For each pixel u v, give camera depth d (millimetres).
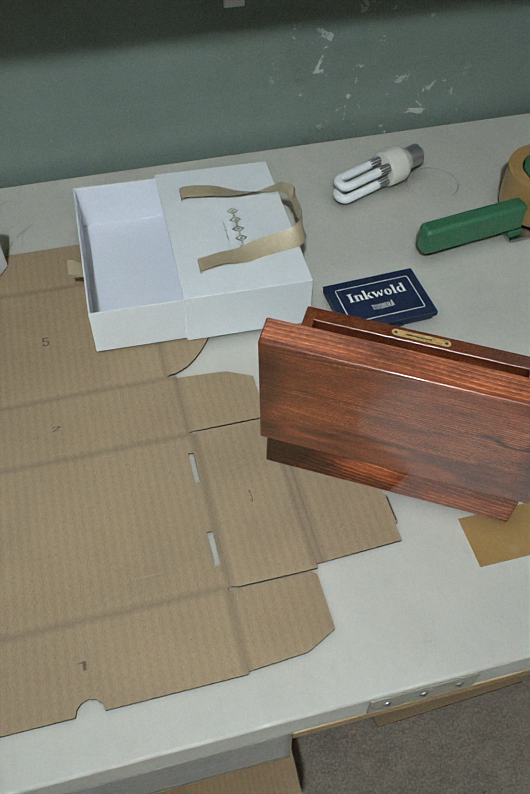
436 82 1013
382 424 563
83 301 825
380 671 589
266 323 526
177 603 618
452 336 803
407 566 642
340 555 645
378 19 925
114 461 700
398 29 941
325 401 559
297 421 597
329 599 624
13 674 581
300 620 610
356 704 576
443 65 996
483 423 524
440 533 662
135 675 582
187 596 621
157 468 696
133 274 846
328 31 921
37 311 815
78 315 812
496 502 650
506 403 496
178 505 673
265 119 992
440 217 922
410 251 884
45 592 622
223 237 803
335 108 1006
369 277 838
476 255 881
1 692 573
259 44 912
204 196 847
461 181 966
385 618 615
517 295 842
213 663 588
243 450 709
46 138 936
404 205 936
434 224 843
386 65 976
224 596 622
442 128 1038
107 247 874
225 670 585
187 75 919
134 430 722
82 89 900
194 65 912
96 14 838
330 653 597
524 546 655
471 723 1295
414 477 656
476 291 845
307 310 724
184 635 601
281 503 675
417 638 605
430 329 809
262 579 631
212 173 875
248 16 882
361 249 886
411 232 905
